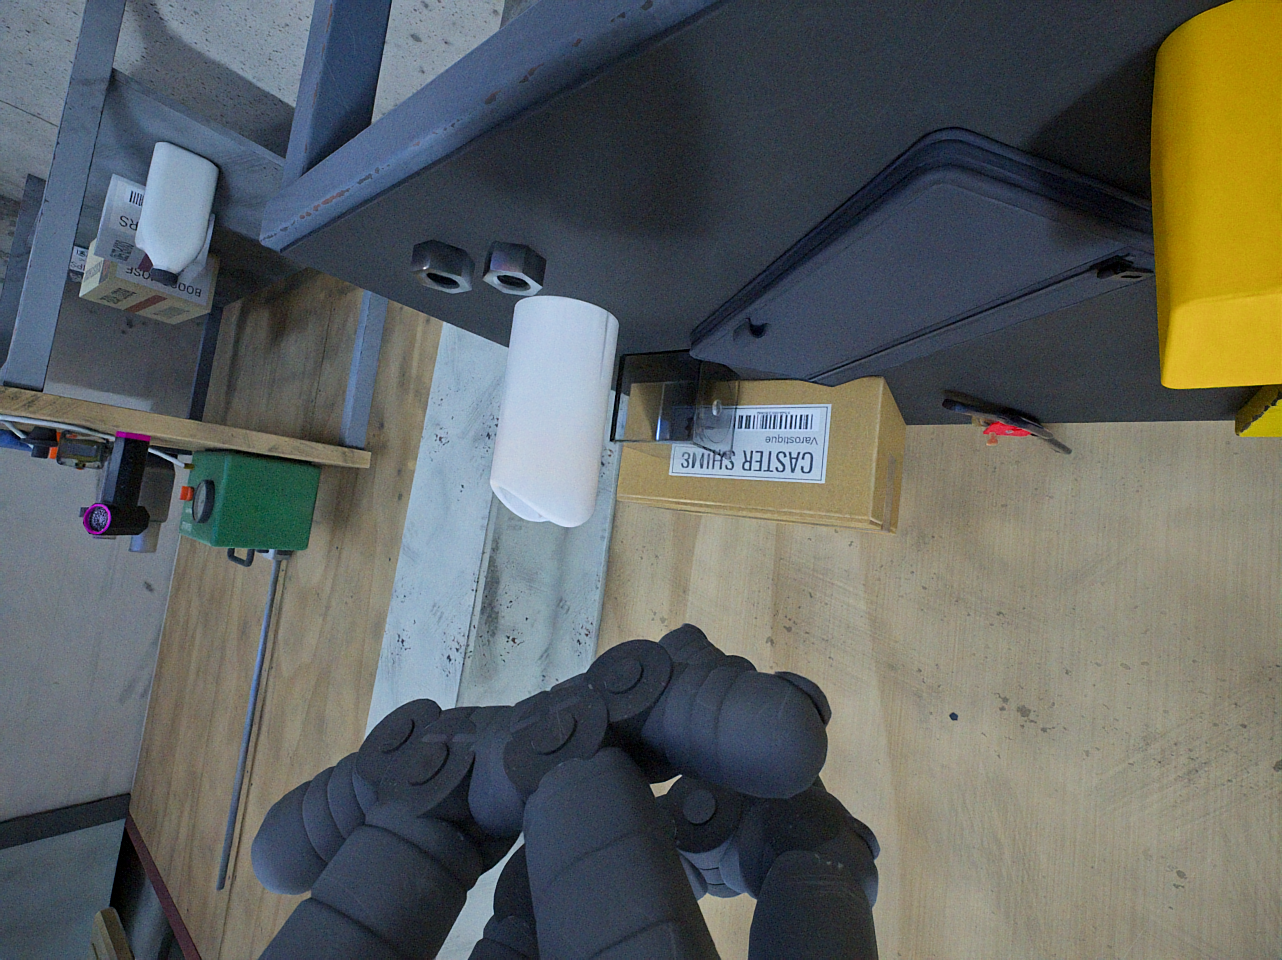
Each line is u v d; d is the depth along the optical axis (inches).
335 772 3.79
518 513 16.18
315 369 70.72
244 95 52.85
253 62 48.50
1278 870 17.46
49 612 86.04
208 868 69.51
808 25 6.00
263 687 66.91
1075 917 20.17
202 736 77.24
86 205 59.18
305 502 52.85
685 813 4.08
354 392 52.13
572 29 6.87
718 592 30.94
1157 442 20.60
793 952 3.11
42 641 85.60
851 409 17.60
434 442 32.97
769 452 18.78
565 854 2.58
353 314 66.06
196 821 74.19
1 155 69.30
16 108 59.31
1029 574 22.41
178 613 92.01
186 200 46.32
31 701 84.99
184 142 45.53
